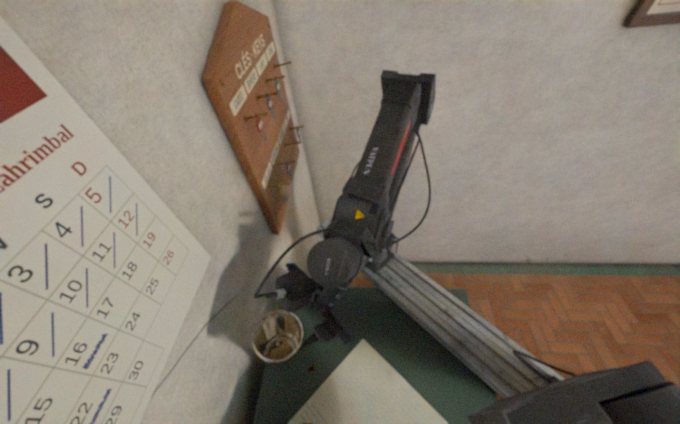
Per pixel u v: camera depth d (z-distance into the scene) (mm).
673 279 1457
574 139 948
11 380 166
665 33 694
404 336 530
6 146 165
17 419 168
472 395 456
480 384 465
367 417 450
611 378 147
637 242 1382
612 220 1264
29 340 175
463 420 435
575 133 930
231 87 421
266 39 581
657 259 1492
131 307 252
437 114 909
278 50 735
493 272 1587
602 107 854
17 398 169
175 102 326
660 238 1345
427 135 974
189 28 354
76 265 204
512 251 1524
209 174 397
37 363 179
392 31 729
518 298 1472
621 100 833
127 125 259
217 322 415
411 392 467
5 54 165
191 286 340
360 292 600
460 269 1621
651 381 143
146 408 278
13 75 169
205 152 387
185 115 344
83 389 208
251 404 535
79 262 206
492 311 1441
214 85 376
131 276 253
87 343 212
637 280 1472
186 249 332
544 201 1196
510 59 764
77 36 214
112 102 244
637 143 944
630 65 756
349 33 739
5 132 164
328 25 727
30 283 176
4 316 163
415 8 687
